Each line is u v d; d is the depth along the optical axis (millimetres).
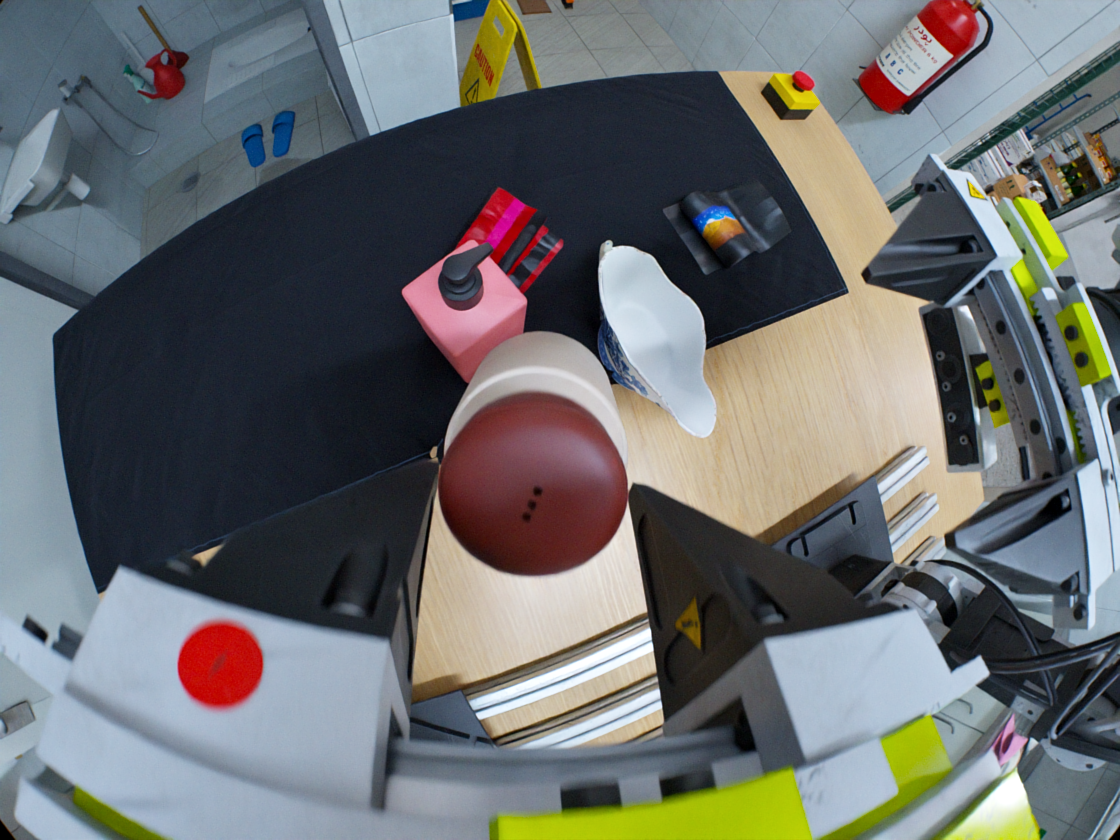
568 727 408
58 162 498
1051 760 447
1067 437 82
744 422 500
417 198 478
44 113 470
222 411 422
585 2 1567
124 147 1005
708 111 551
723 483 489
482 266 346
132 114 1021
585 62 1505
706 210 481
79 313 388
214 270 435
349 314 454
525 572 86
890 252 109
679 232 513
